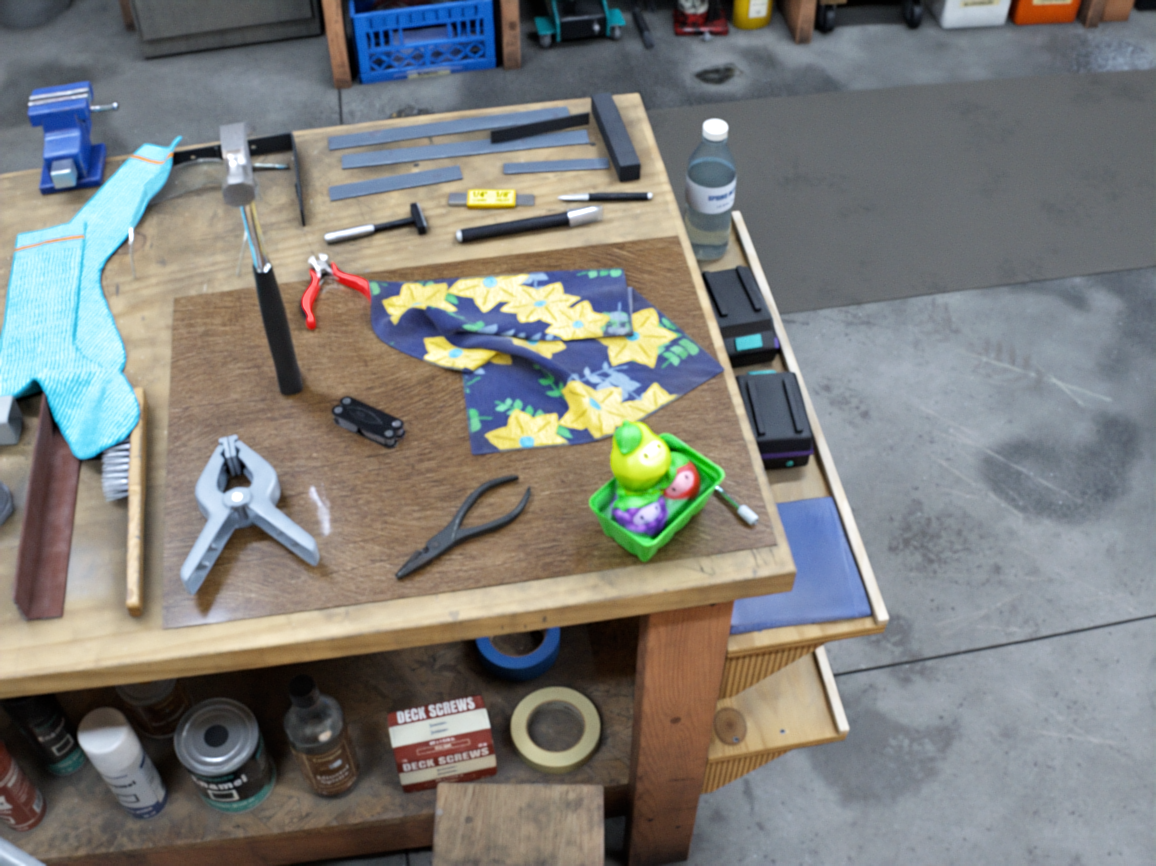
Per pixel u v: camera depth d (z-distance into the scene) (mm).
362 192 1564
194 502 1276
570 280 1467
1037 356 2491
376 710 1779
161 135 2935
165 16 3026
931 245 2683
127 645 1175
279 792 1700
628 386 1368
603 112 1624
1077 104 3009
